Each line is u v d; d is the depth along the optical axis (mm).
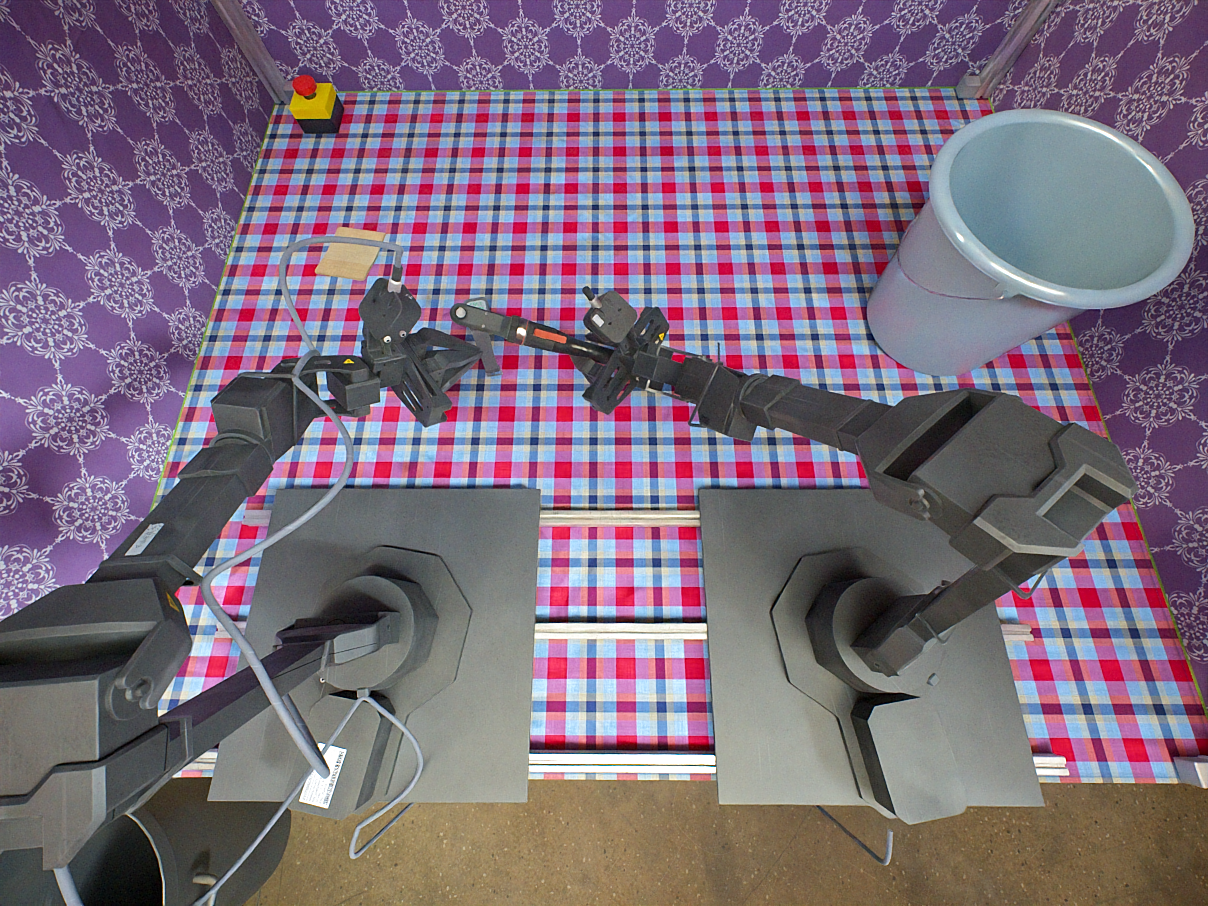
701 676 672
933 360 764
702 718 655
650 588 710
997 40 947
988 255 567
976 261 574
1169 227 592
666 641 687
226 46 902
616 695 665
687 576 715
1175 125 685
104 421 682
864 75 1008
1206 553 650
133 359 724
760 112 1015
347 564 699
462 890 1261
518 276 888
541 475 766
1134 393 738
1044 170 688
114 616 274
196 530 337
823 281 878
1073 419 788
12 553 577
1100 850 1276
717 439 783
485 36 943
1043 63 892
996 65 961
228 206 906
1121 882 1254
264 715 638
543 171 968
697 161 973
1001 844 1282
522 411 802
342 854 1288
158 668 266
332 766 571
